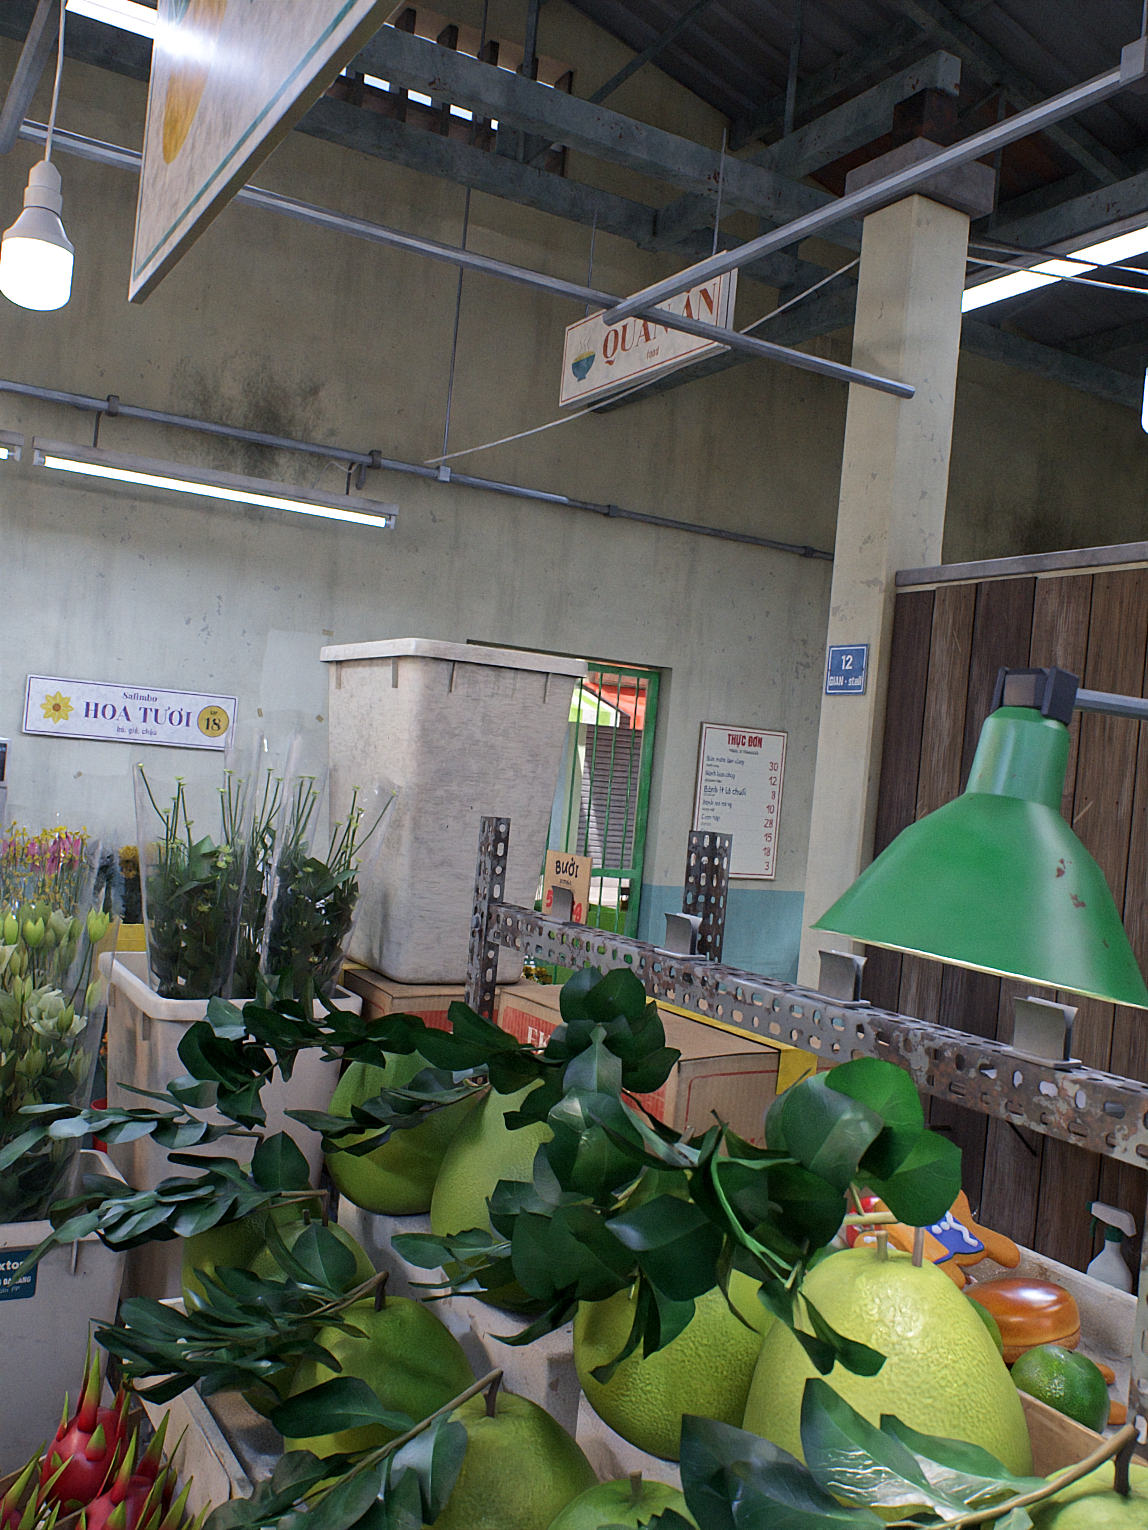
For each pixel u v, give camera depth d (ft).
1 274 5.571
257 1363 2.917
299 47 2.426
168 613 17.233
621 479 20.581
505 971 6.662
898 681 10.963
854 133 12.173
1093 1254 8.910
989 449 24.519
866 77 19.521
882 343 11.273
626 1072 3.458
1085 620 9.399
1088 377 18.636
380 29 10.530
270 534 17.865
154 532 17.106
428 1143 4.378
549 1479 2.859
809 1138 2.316
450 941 6.494
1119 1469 2.028
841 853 11.198
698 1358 2.899
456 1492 2.815
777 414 22.042
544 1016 4.763
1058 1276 3.883
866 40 18.762
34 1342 5.434
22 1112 4.121
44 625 16.484
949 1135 10.089
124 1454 4.234
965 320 17.412
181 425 13.828
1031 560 9.860
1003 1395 2.460
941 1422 2.367
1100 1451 2.030
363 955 6.796
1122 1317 3.688
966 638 10.355
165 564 17.190
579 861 4.633
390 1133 3.939
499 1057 3.582
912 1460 2.092
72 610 16.642
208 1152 6.002
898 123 11.514
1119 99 18.267
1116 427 26.250
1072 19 17.261
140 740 17.067
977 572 10.310
